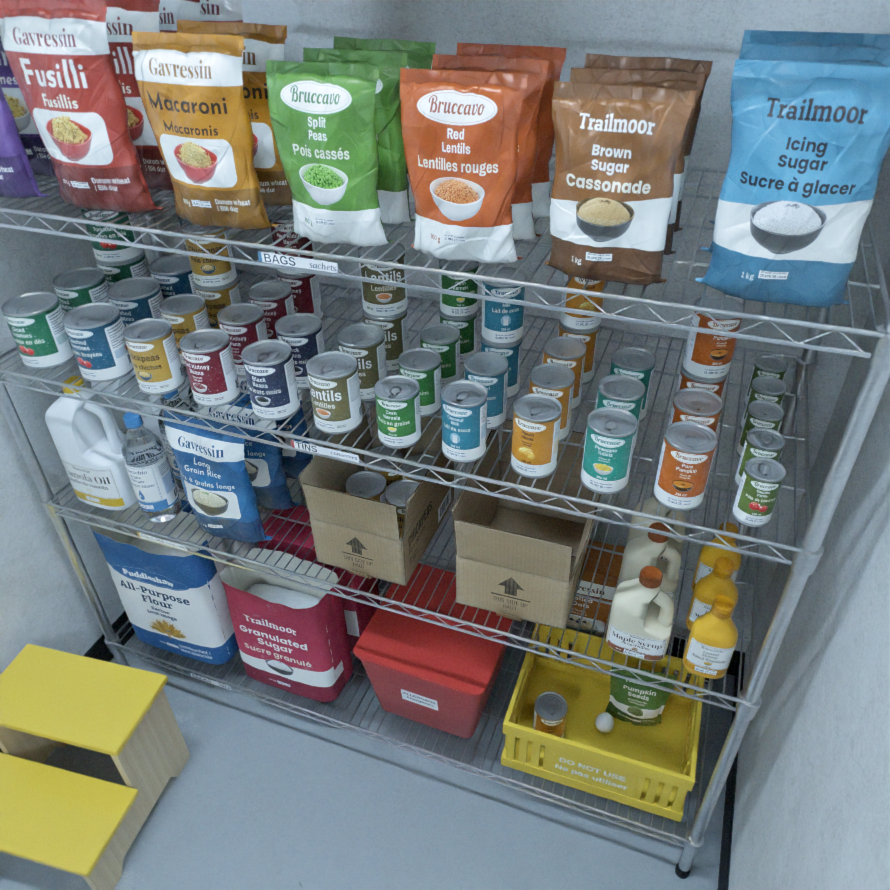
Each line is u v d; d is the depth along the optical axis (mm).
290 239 1474
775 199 823
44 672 1723
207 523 1561
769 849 1268
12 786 1672
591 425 1093
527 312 1656
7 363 1630
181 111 1026
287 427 1651
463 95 897
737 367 1556
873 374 869
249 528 1546
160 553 1865
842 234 826
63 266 1717
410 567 1477
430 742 1929
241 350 1395
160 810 1796
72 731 1601
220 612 1841
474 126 901
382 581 2378
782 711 1400
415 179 967
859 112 759
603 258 929
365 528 1410
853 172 788
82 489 1656
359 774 1862
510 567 1327
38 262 1651
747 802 1544
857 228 824
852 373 1430
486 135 903
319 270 1057
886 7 1137
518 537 1260
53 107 1097
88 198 1174
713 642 1240
